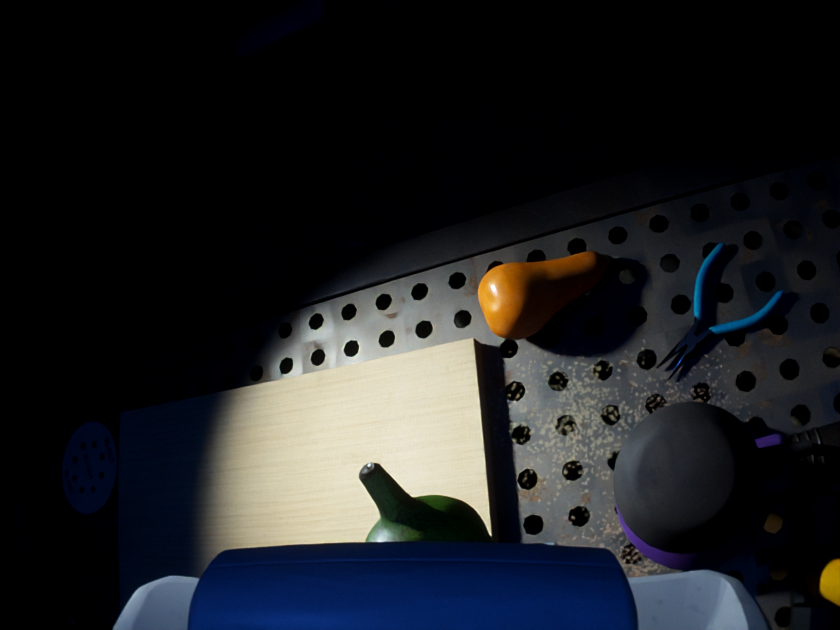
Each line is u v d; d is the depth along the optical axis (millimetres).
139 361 839
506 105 1771
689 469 386
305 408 681
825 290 514
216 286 2024
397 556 93
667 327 570
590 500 554
